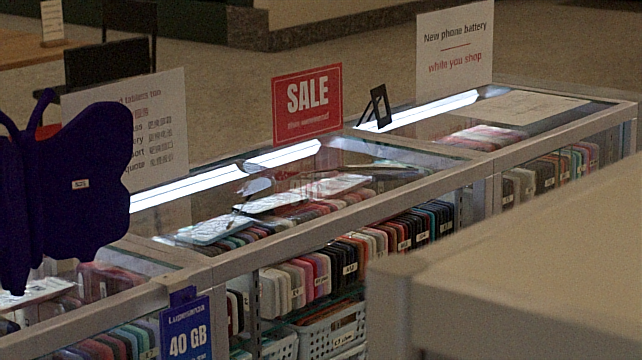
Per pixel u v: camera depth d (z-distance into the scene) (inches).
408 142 106.62
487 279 35.62
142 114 93.16
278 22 354.80
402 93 302.20
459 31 121.30
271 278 87.58
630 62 331.20
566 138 109.45
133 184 93.58
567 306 33.41
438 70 120.03
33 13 419.55
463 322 34.80
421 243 99.87
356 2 378.75
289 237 84.21
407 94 301.07
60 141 77.41
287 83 104.54
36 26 404.43
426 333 35.75
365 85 311.44
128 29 228.80
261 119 280.55
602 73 318.97
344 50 355.17
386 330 36.33
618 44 355.15
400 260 36.65
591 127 112.44
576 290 34.69
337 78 108.74
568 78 314.22
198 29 370.70
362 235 95.55
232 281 89.39
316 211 101.54
